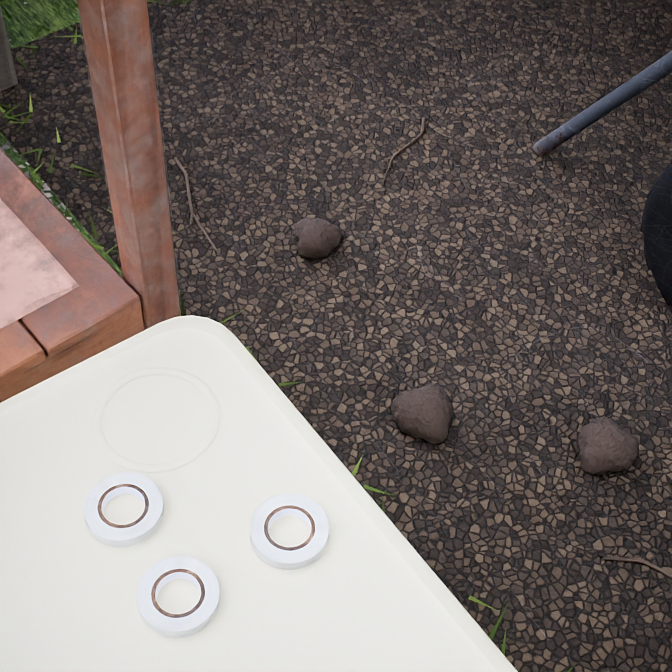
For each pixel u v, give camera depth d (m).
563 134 1.364
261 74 1.500
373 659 0.637
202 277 1.280
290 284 1.279
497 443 1.159
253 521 0.678
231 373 0.754
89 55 0.783
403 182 1.386
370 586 0.664
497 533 1.096
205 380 0.750
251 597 0.657
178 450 0.716
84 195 1.351
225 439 0.723
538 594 1.058
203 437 0.723
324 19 1.577
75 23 1.550
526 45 1.560
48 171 1.373
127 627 0.643
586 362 1.227
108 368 0.753
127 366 0.755
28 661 0.629
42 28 1.539
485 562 1.076
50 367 0.940
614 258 1.323
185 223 1.330
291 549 0.668
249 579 0.664
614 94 1.280
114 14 0.737
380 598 0.660
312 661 0.635
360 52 1.536
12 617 0.644
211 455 0.715
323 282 1.282
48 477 0.701
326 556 0.675
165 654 0.634
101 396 0.738
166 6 1.581
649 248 1.229
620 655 1.025
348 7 1.596
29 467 0.704
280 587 0.662
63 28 1.542
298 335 1.235
